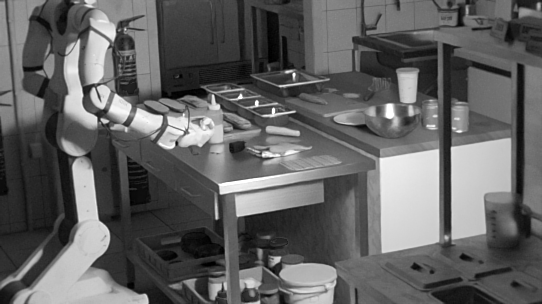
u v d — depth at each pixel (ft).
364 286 11.828
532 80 12.404
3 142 22.940
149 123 15.165
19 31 22.614
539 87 12.311
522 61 10.909
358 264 12.248
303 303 16.604
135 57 23.234
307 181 16.073
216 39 34.122
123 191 19.826
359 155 16.421
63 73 15.820
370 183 16.559
